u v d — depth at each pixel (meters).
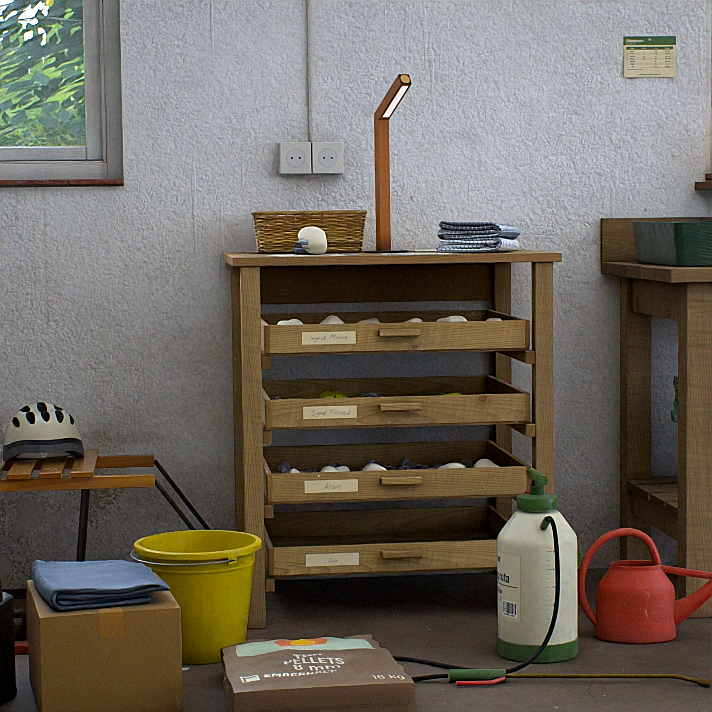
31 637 3.545
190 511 4.626
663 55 4.682
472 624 4.143
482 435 4.708
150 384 4.584
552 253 4.134
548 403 4.169
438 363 4.677
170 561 3.760
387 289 4.620
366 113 4.596
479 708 3.440
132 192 4.537
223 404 4.613
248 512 4.100
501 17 4.620
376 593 4.494
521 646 3.782
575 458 4.746
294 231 4.319
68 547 4.593
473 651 3.888
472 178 4.646
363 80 4.588
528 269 4.686
